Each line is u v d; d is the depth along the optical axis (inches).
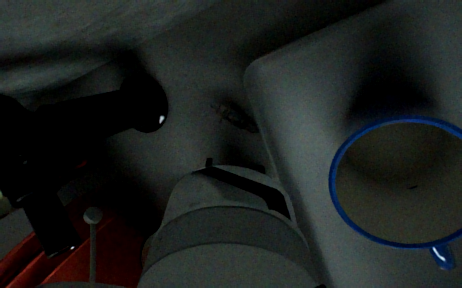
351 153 10.51
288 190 11.66
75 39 9.36
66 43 9.41
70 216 11.66
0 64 9.10
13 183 7.62
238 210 4.99
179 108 13.00
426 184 9.15
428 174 9.48
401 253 11.17
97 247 11.58
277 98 11.19
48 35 8.29
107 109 10.71
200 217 4.93
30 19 7.01
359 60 9.84
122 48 12.35
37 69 10.92
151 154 14.29
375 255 11.56
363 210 8.36
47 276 10.23
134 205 15.68
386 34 9.36
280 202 5.41
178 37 12.06
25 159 7.86
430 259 10.85
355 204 8.39
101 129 10.47
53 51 9.69
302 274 4.47
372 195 9.34
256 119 11.01
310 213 12.04
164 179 14.44
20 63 9.65
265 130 11.24
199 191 6.28
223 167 7.03
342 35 9.77
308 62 10.43
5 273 10.23
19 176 7.66
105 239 11.96
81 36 9.29
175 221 5.17
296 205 11.90
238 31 11.12
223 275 3.92
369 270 11.83
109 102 10.94
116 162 15.27
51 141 8.79
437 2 8.68
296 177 11.82
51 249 7.60
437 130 9.36
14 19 6.73
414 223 7.87
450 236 6.82
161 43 12.41
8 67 9.61
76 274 10.81
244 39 11.12
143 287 4.24
